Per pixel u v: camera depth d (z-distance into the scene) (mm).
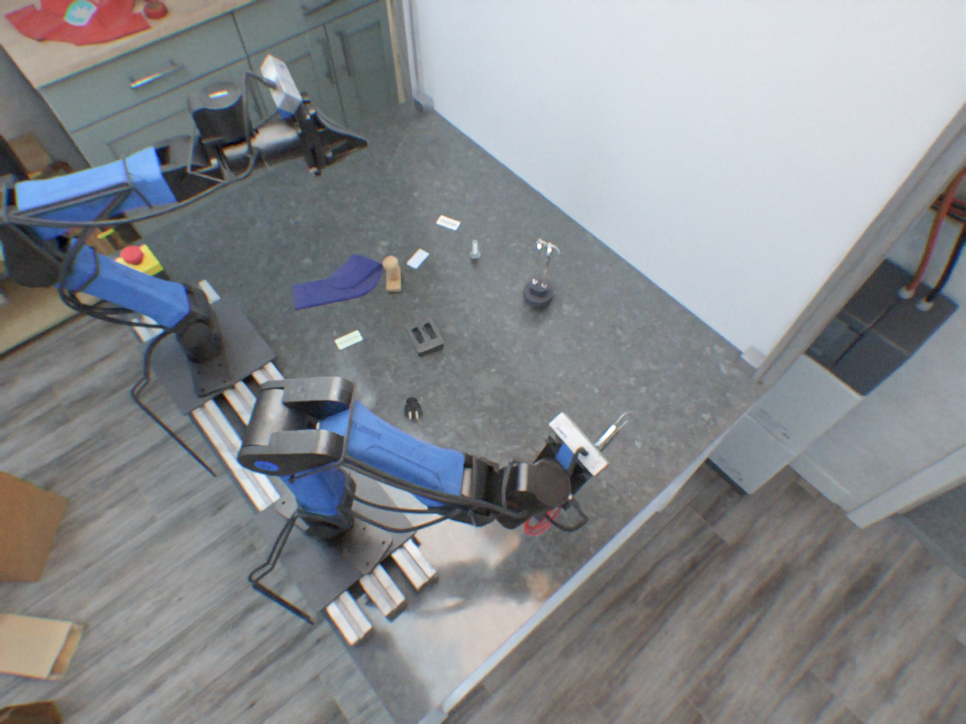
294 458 625
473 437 1133
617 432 933
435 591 993
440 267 1343
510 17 1199
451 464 743
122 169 816
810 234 955
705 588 1762
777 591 1757
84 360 2162
